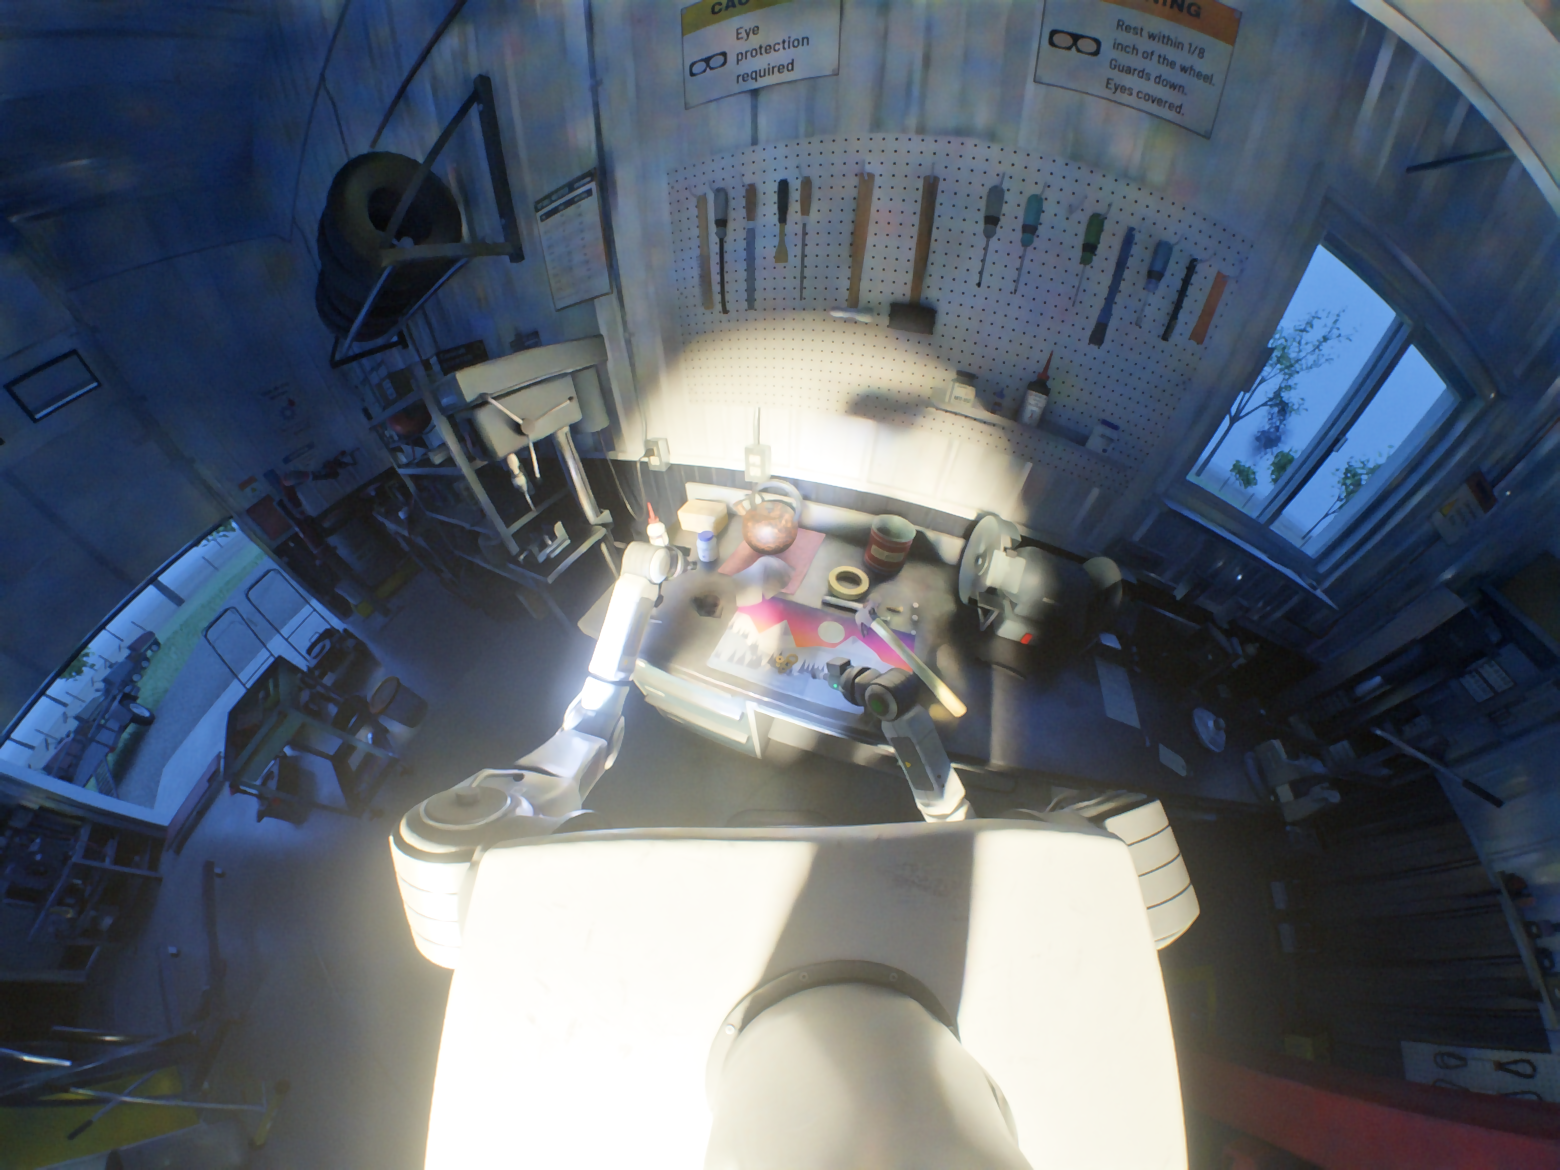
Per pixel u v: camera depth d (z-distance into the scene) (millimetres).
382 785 960
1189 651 521
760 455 867
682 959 62
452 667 1574
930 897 74
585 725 399
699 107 231
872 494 902
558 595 1842
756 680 658
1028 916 63
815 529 1031
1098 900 59
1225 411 288
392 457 988
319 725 602
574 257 531
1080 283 287
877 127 226
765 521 846
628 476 1181
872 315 491
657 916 71
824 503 988
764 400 760
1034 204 223
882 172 284
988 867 78
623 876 79
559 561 875
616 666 444
